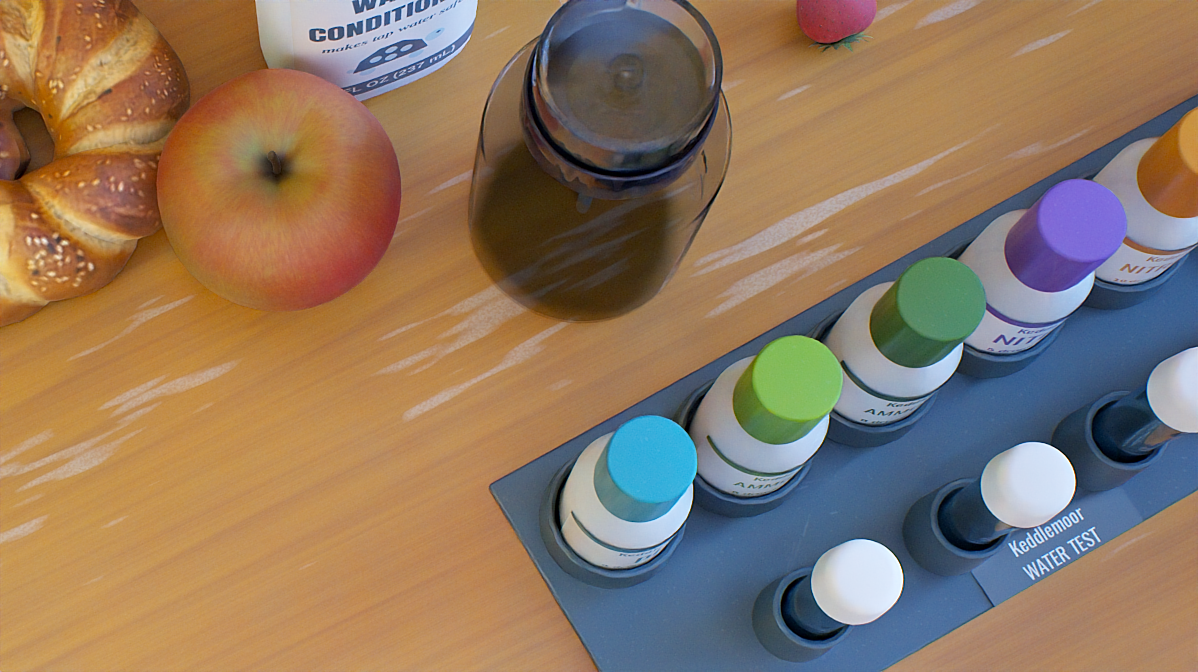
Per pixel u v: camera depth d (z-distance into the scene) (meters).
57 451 0.610
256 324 0.618
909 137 0.627
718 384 0.555
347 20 0.566
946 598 0.587
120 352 0.617
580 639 0.589
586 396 0.609
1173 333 0.605
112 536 0.603
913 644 0.584
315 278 0.567
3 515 0.606
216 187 0.564
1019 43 0.634
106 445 0.610
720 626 0.587
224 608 0.597
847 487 0.596
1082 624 0.588
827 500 0.595
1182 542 0.593
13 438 0.612
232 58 0.640
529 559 0.598
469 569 0.597
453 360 0.613
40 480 0.608
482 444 0.607
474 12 0.611
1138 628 0.587
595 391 0.610
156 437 0.610
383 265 0.622
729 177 0.625
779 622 0.561
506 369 0.612
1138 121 0.626
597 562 0.574
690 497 0.547
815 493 0.596
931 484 0.595
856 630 0.585
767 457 0.547
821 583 0.511
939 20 0.636
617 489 0.512
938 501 0.568
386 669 0.591
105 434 0.611
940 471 0.596
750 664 0.584
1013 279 0.554
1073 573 0.592
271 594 0.597
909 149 0.626
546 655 0.590
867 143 0.627
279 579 0.598
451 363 0.613
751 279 0.617
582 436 0.602
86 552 0.602
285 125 0.567
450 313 0.617
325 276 0.568
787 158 0.626
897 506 0.594
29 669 0.594
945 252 0.613
